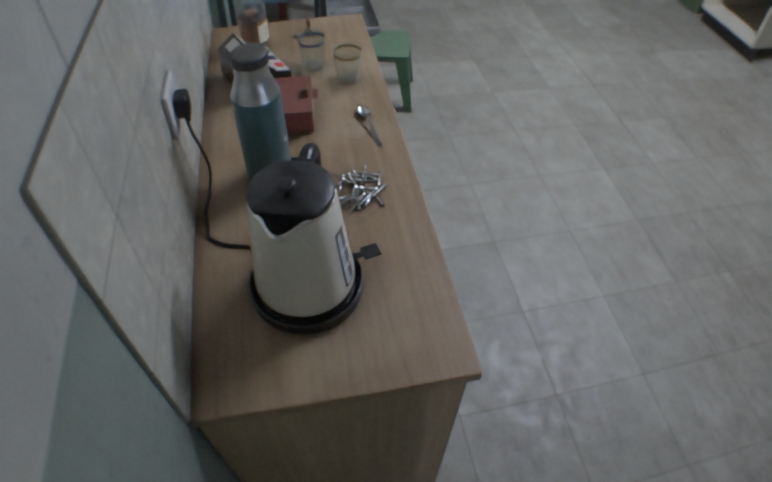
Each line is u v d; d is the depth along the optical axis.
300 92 1.107
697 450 1.418
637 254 1.888
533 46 2.822
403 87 2.292
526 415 1.487
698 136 2.371
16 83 0.368
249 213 0.685
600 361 1.604
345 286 0.794
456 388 0.799
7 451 0.299
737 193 2.126
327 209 0.679
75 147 0.452
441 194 2.050
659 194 2.099
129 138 0.612
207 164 0.968
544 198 2.056
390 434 0.894
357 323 0.818
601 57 2.787
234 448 0.811
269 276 0.735
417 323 0.821
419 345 0.796
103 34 0.549
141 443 0.524
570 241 1.918
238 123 0.879
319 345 0.790
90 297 0.461
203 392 0.732
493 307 1.724
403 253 0.909
